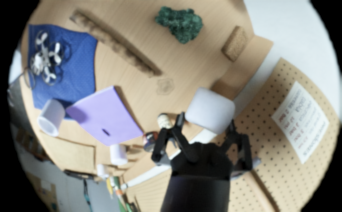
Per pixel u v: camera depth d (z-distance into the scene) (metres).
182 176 0.077
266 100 0.207
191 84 0.299
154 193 0.377
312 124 0.069
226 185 0.062
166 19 0.137
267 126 0.187
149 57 0.197
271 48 0.211
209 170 0.092
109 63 0.167
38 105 0.091
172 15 0.131
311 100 0.083
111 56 0.160
